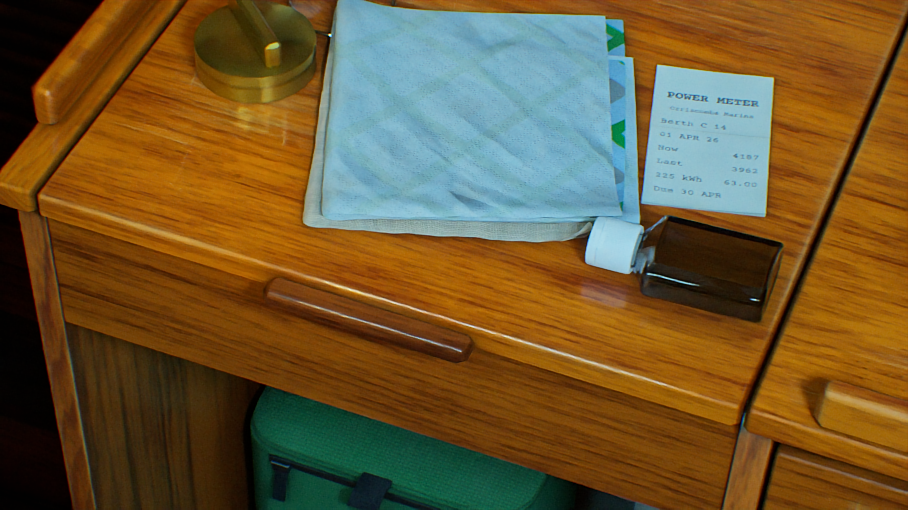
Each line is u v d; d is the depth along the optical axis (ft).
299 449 4.700
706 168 3.484
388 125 3.491
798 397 3.171
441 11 3.706
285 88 3.554
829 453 3.153
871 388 3.186
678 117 3.563
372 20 3.657
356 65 3.560
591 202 3.370
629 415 3.327
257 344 3.555
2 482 6.011
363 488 4.623
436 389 3.463
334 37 3.649
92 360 3.903
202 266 3.453
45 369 5.854
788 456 3.266
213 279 3.468
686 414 3.274
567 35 3.669
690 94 3.601
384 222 3.367
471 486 4.639
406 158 3.443
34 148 3.481
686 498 3.429
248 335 3.546
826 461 3.258
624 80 3.590
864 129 3.573
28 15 4.523
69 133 3.507
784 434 3.159
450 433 3.538
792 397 3.170
